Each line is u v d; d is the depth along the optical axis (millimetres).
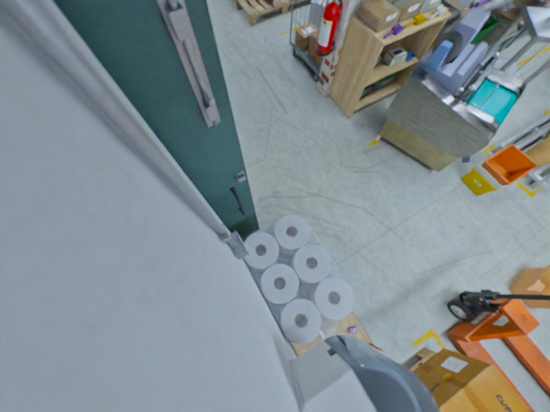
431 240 2015
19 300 57
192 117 509
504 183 1896
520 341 1654
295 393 427
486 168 1963
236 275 505
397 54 2155
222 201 945
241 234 1511
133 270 115
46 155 97
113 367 74
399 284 1881
